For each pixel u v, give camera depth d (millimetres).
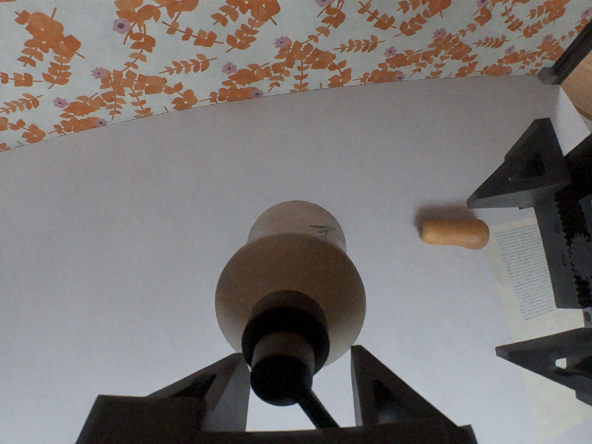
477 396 518
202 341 533
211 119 698
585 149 134
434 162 689
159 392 95
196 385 103
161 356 520
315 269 136
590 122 933
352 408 506
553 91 816
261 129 694
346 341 145
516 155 136
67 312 534
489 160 702
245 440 69
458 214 646
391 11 580
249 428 488
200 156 663
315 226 203
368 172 669
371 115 726
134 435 71
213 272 577
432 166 685
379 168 674
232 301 140
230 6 509
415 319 565
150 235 596
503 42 698
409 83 772
